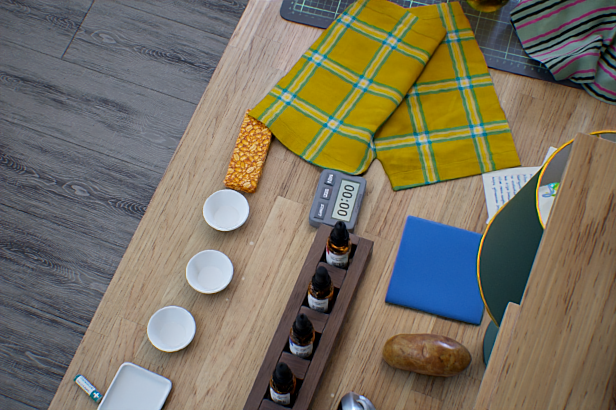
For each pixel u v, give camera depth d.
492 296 1.252
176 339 1.523
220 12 2.845
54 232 2.587
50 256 2.561
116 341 1.526
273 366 1.473
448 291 1.550
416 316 1.541
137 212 2.608
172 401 1.491
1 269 2.548
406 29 1.726
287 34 1.737
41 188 2.634
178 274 1.567
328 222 1.579
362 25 1.737
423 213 1.607
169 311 1.523
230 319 1.539
